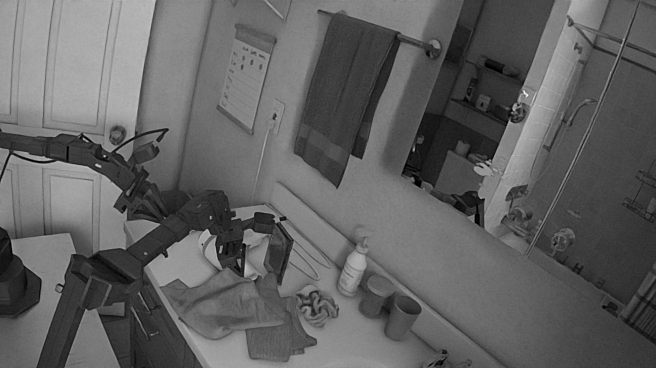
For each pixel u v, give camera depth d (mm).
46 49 1171
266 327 898
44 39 1153
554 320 816
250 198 1607
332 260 1269
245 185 1626
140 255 659
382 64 987
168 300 888
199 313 870
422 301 1056
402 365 944
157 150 802
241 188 1649
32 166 1327
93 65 1264
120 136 1354
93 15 1187
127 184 801
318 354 901
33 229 1432
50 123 1295
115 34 1250
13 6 1059
